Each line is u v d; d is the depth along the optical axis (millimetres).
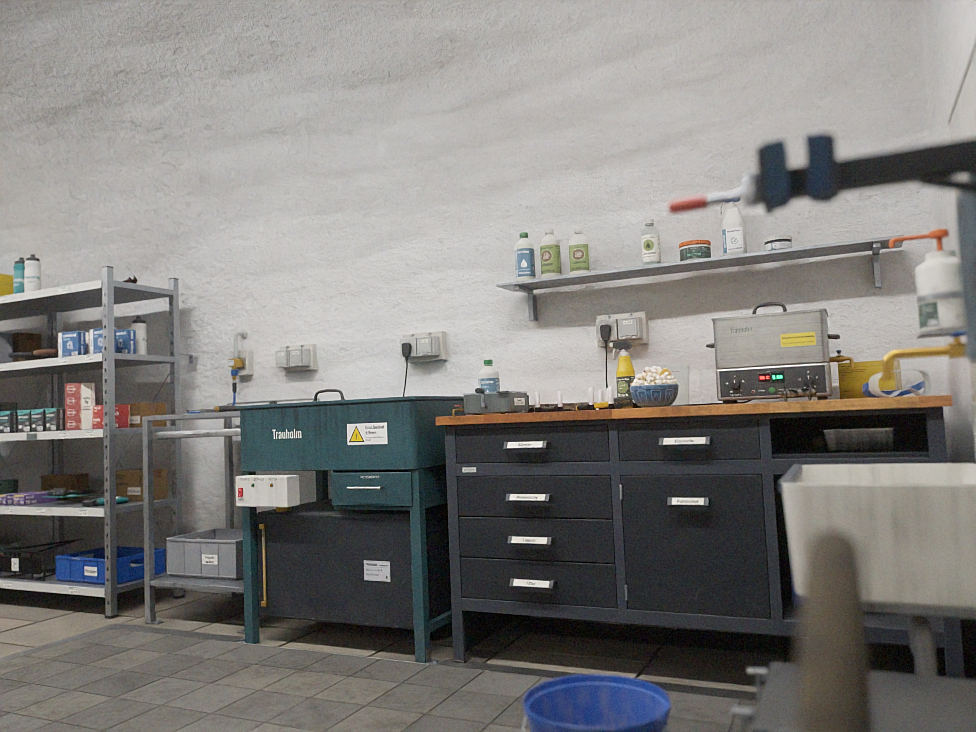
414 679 2460
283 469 2920
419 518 2671
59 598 3946
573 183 3083
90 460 4374
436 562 2843
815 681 486
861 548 1438
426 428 2752
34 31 3198
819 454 2188
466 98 3043
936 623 2102
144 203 3907
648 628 2958
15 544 4291
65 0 3028
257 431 2981
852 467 1883
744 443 2258
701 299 2949
